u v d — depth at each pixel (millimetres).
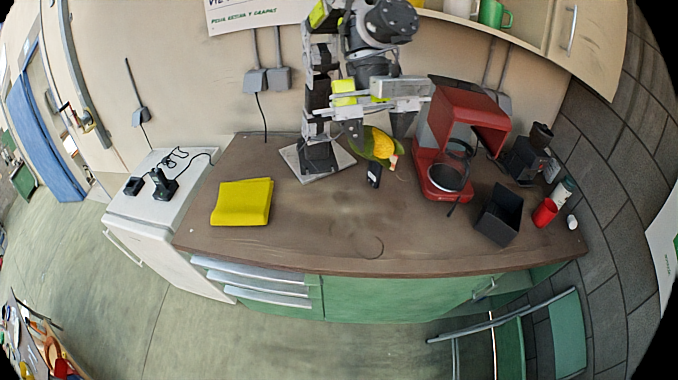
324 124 676
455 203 581
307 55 479
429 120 636
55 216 1618
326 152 771
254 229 612
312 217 641
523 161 672
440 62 685
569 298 467
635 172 204
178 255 729
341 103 330
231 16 612
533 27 320
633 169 215
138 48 678
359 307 820
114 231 730
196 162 935
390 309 827
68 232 1477
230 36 687
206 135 1046
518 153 698
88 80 752
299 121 952
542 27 285
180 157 961
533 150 616
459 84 548
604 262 333
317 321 1190
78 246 1378
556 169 651
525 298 807
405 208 656
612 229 322
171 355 928
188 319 1133
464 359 914
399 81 257
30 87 639
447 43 626
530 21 322
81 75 704
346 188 720
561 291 554
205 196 703
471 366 867
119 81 794
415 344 1045
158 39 663
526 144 646
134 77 789
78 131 1058
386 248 564
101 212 1740
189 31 657
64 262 1192
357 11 247
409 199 681
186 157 967
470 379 805
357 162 810
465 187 664
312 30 414
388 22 214
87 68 690
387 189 713
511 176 751
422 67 714
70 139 1681
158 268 976
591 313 314
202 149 1007
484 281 587
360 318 988
